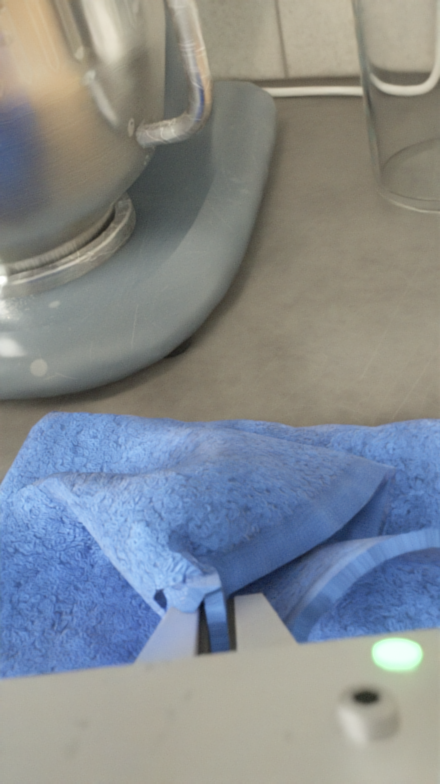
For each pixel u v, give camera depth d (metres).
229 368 0.316
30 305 0.329
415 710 0.066
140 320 0.307
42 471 0.239
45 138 0.255
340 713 0.064
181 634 0.134
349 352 0.306
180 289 0.319
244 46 0.587
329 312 0.331
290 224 0.404
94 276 0.336
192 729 0.068
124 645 0.179
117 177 0.296
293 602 0.157
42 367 0.302
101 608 0.189
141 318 0.308
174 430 0.236
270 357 0.316
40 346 0.306
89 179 0.282
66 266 0.333
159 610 0.165
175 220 0.363
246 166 0.407
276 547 0.167
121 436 0.242
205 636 0.137
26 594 0.192
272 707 0.070
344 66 0.557
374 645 0.080
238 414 0.292
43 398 0.330
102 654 0.176
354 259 0.361
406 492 0.199
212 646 0.140
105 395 0.321
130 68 0.268
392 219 0.383
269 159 0.435
